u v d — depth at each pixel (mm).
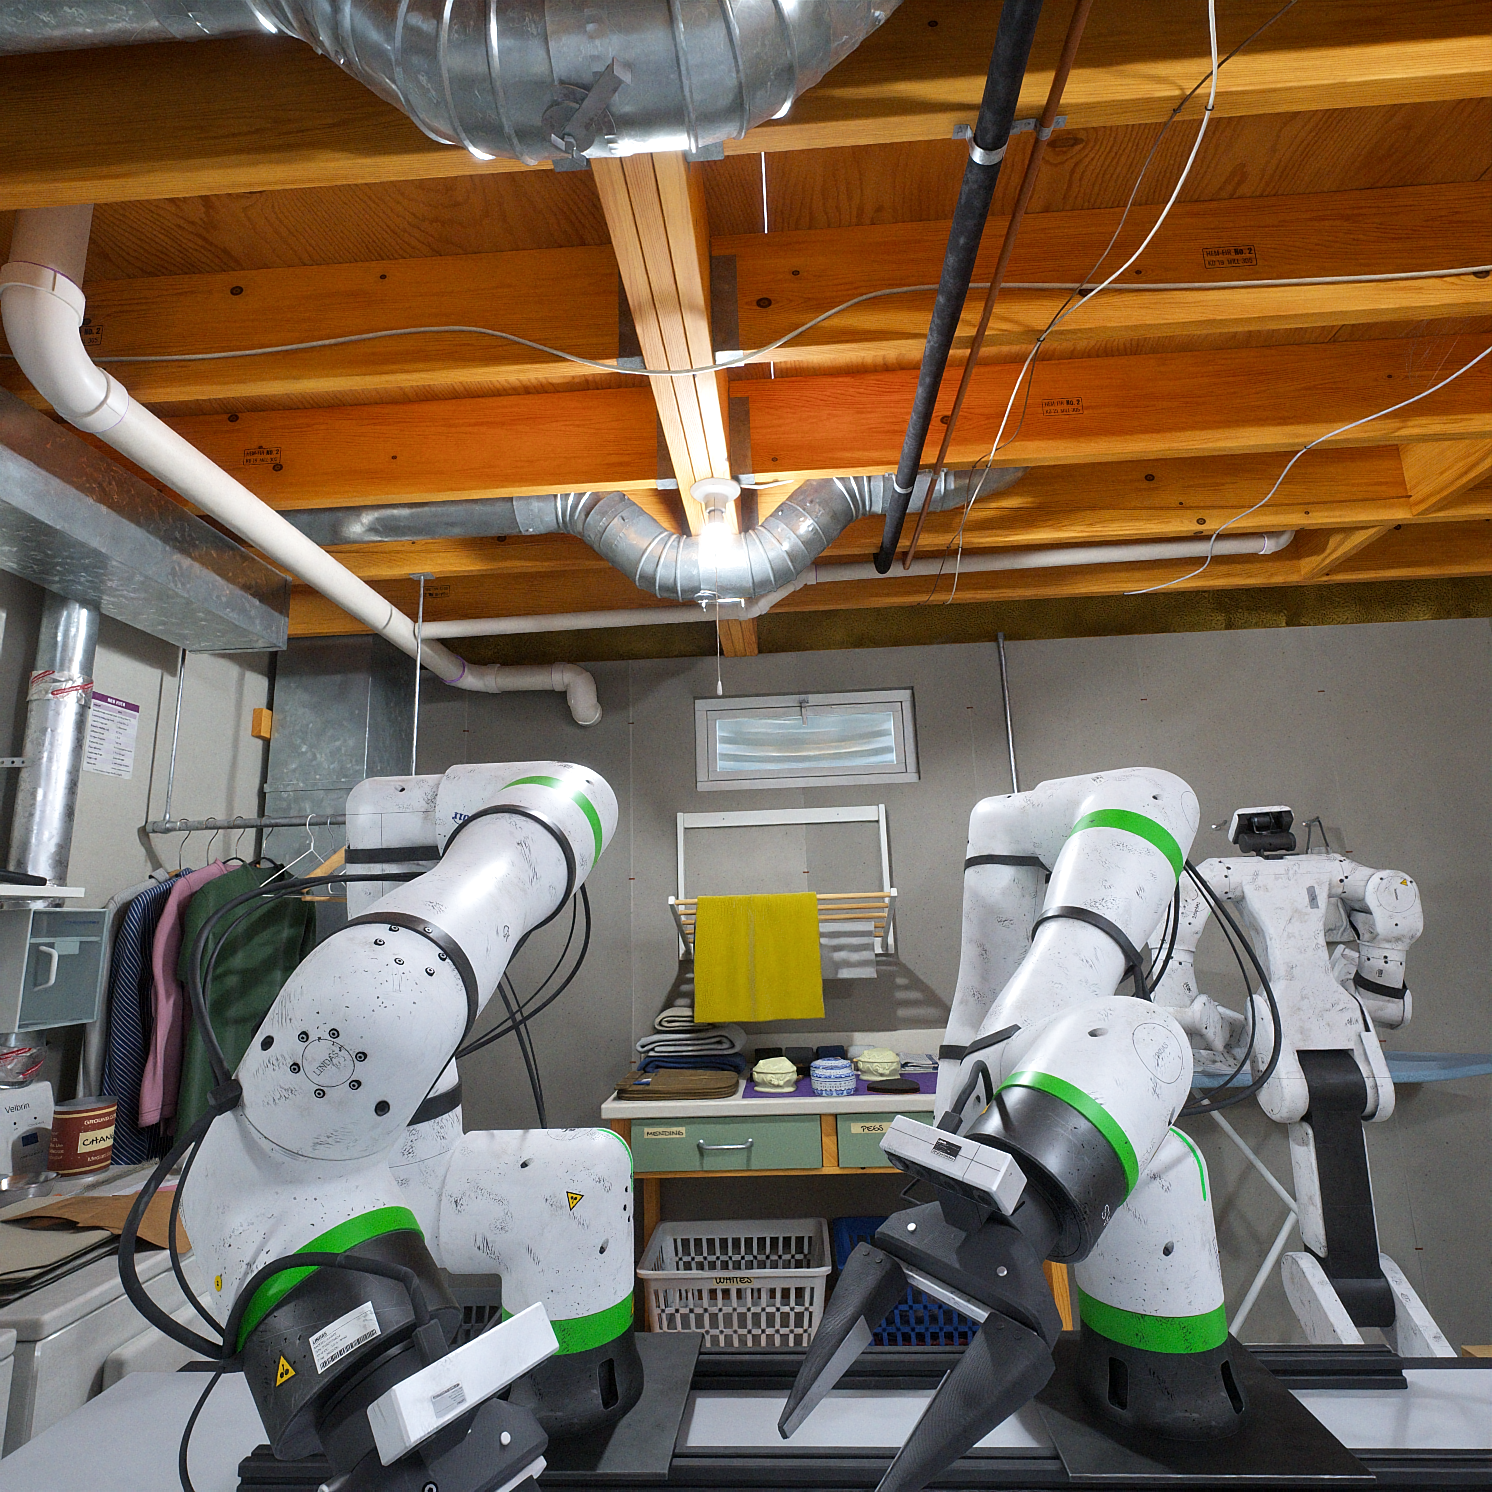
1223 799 2839
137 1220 417
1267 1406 787
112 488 1658
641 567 1969
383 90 842
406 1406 371
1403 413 1770
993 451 1699
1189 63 1008
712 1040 2513
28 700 1821
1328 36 1005
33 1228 1255
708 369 1406
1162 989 1897
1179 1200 789
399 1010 449
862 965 2595
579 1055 2786
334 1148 462
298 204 1380
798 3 772
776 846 2887
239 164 1053
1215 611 3006
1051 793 1045
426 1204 838
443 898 548
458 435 1878
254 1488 761
